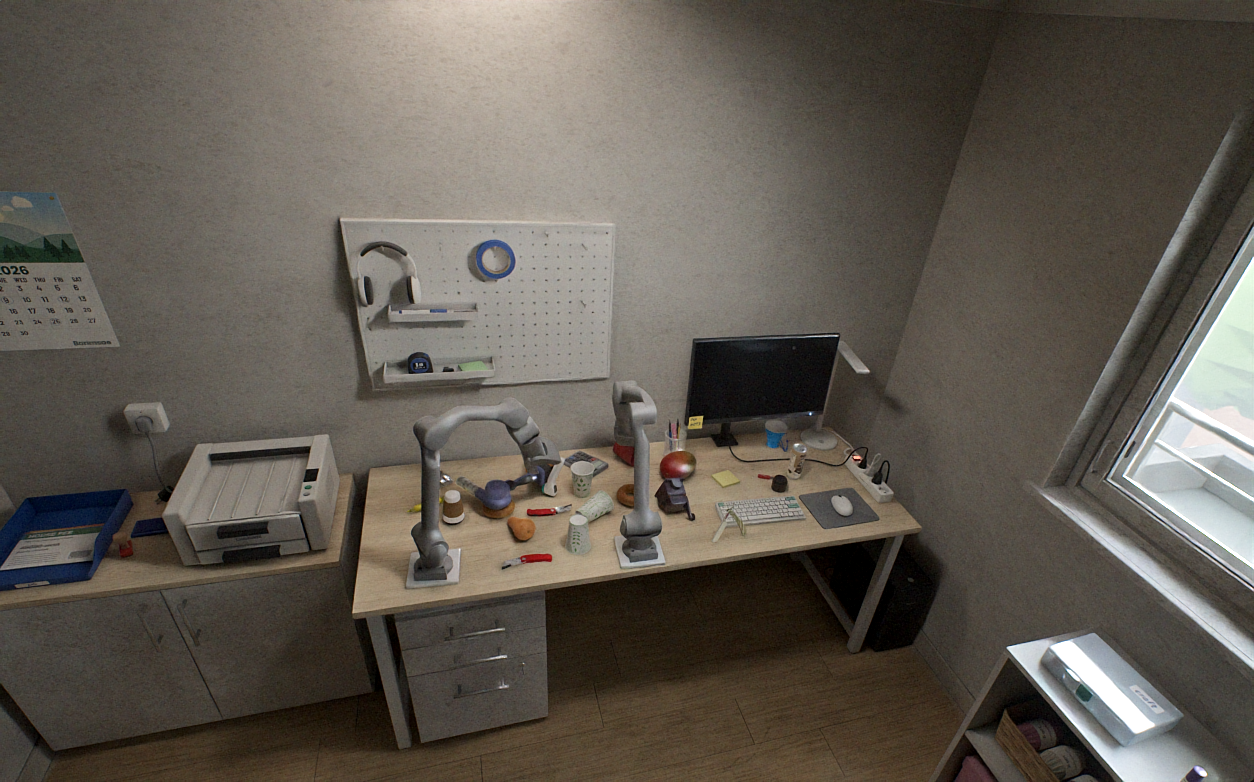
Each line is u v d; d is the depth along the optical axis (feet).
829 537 7.145
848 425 9.400
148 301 5.886
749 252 7.395
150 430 6.336
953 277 7.763
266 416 6.795
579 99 6.011
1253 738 5.124
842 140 6.983
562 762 7.185
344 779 6.806
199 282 5.922
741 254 7.379
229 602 6.191
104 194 5.360
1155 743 5.247
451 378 6.732
